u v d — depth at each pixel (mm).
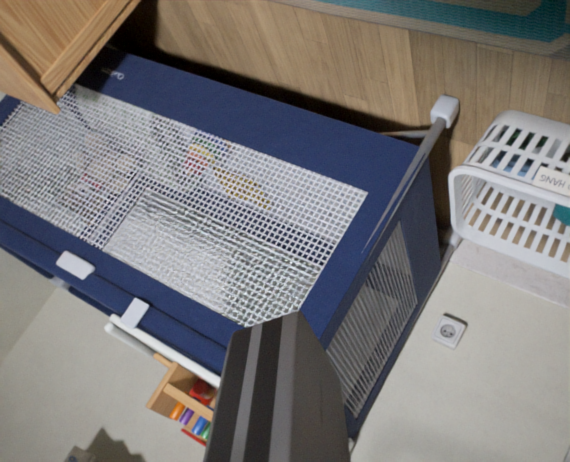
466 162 1235
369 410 1695
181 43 1748
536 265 1343
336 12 1257
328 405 104
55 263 1365
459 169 1178
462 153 1464
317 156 1321
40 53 1320
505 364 1656
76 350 2037
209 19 1555
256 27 1472
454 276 1809
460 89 1265
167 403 1245
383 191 1237
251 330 107
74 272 1337
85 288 1314
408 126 1489
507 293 1744
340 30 1309
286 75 1589
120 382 1939
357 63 1379
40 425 1943
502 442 1569
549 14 981
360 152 1296
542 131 1182
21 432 1949
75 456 1690
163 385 1215
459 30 1117
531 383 1617
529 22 1016
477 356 1685
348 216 1645
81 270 1334
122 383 1935
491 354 1678
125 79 1601
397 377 1716
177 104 1508
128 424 1865
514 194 1422
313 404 96
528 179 1131
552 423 1559
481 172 1151
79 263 1345
